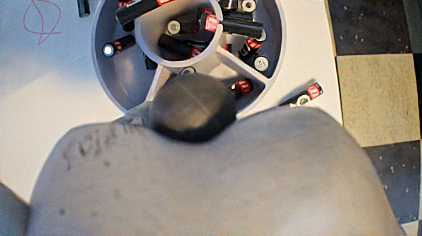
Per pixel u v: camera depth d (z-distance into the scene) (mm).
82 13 346
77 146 55
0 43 371
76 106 367
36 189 53
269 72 333
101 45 311
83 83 365
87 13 349
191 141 63
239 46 334
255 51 307
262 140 54
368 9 1016
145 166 52
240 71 310
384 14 1011
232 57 272
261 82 295
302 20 344
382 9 1011
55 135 371
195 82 65
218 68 336
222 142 57
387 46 1017
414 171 1030
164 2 248
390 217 52
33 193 54
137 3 244
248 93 335
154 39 306
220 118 64
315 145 51
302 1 343
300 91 340
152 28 295
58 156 54
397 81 1021
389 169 1038
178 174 51
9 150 378
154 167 52
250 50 303
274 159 50
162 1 246
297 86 348
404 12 1004
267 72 333
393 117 1028
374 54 1023
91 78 364
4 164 379
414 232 1039
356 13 1020
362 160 54
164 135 65
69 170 51
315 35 344
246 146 54
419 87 1015
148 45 272
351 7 1020
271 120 57
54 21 364
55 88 368
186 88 64
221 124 64
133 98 344
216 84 67
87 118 367
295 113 58
